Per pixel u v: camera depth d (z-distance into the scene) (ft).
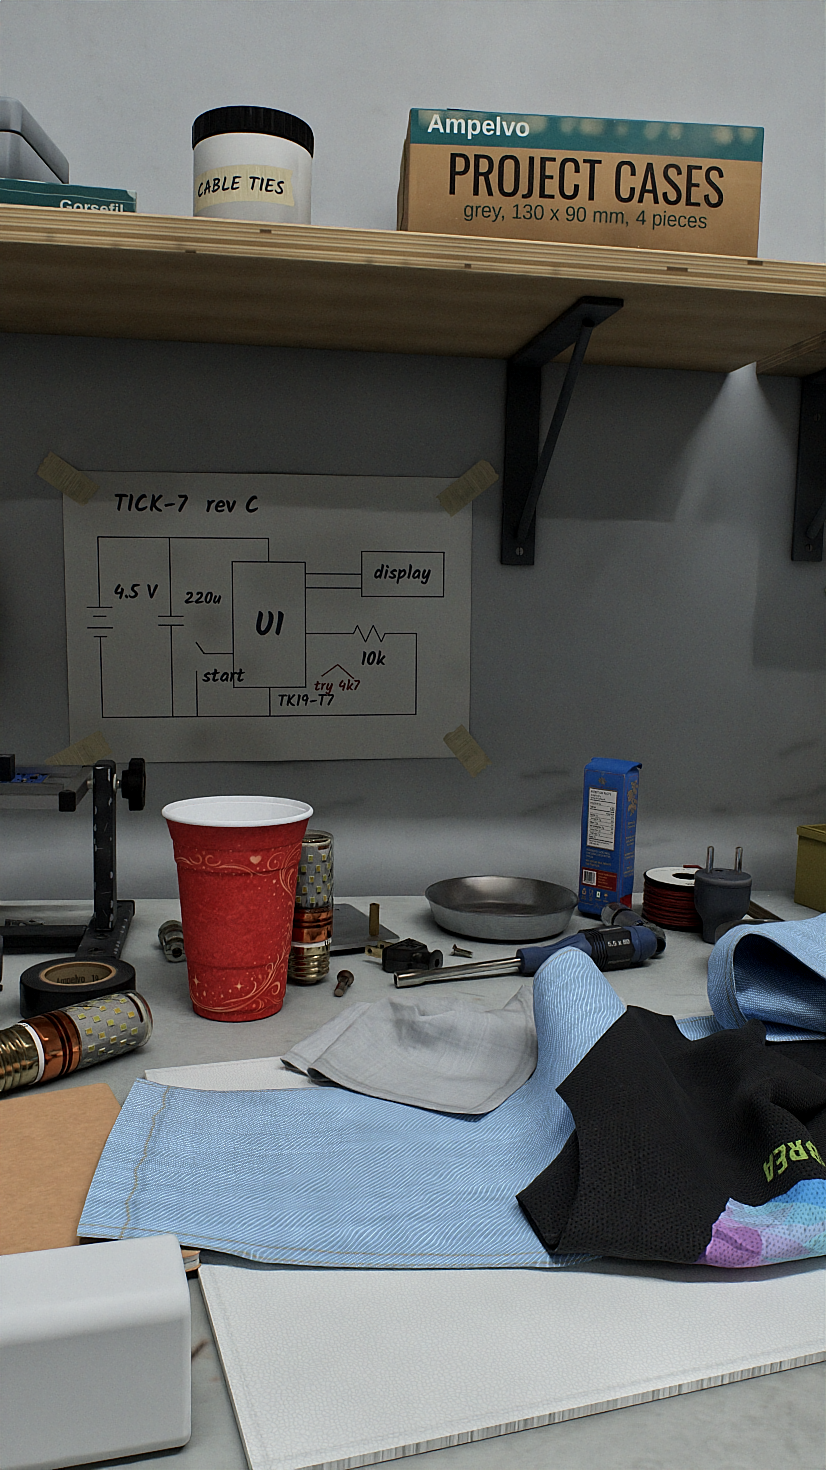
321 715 2.831
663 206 2.206
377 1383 1.058
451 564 2.836
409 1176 1.419
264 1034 1.931
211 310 2.371
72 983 2.080
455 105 2.703
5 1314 0.928
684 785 2.998
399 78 2.677
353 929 2.463
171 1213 1.285
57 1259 1.005
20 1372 0.924
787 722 3.018
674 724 2.974
